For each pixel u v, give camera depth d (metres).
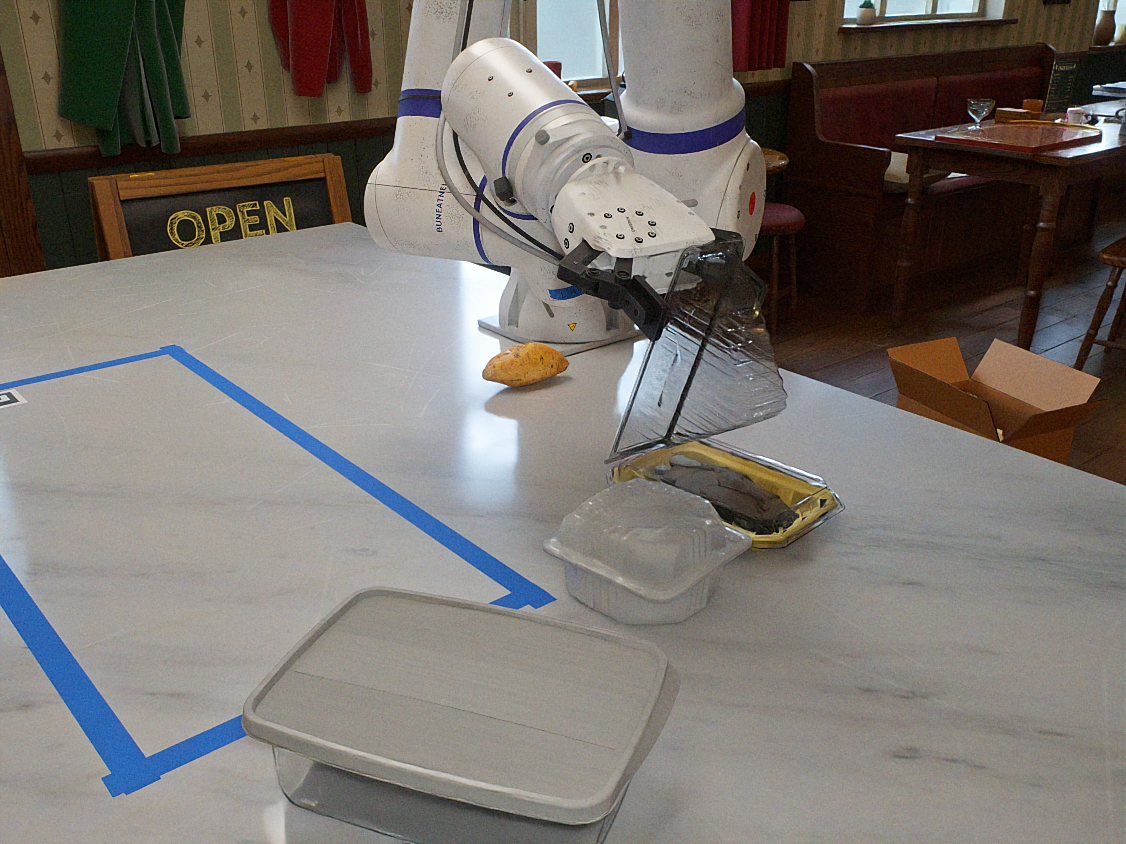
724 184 1.264
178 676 0.767
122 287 1.711
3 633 0.817
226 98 2.866
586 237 0.778
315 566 0.908
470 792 0.559
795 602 0.856
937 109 4.889
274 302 1.632
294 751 0.597
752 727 0.715
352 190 3.197
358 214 3.236
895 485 1.050
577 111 0.846
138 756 0.689
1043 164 3.466
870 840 0.622
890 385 3.515
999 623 0.828
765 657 0.787
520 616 0.708
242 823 0.635
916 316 4.215
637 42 1.188
